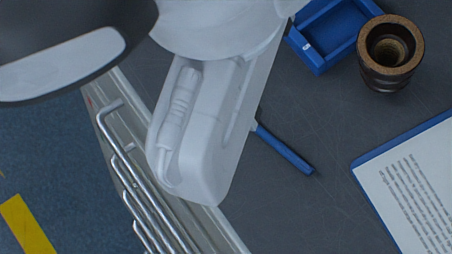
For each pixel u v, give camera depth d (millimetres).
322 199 1166
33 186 2188
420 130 1189
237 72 605
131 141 1460
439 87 1210
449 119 1192
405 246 1142
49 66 479
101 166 2200
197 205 1261
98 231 2151
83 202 2173
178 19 522
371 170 1173
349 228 1154
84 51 477
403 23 1142
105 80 1351
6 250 2140
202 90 598
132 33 480
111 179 2190
